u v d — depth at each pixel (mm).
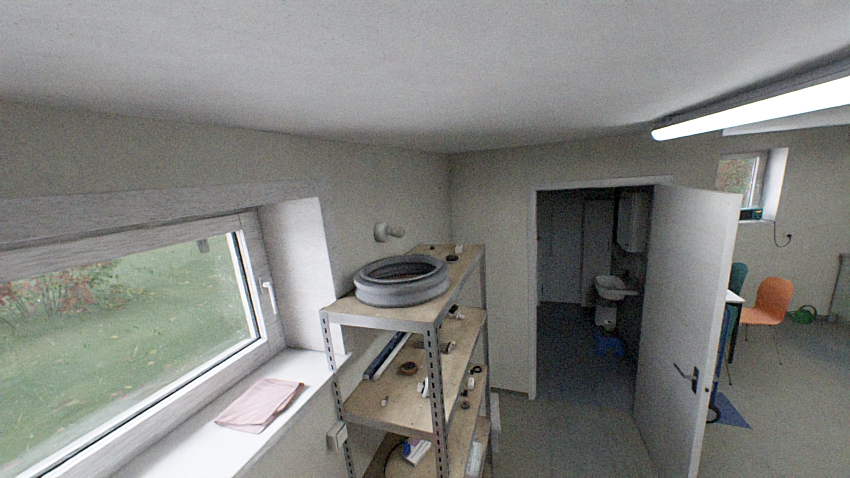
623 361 3308
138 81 402
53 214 471
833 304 3650
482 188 2550
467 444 1424
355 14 283
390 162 1568
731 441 2304
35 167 456
